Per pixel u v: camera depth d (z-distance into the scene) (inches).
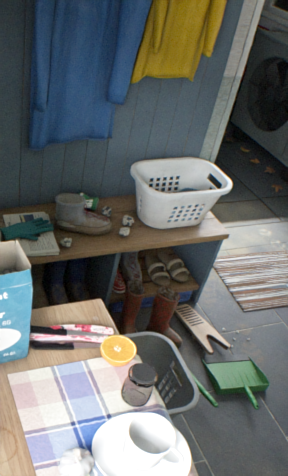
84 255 75.85
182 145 81.07
